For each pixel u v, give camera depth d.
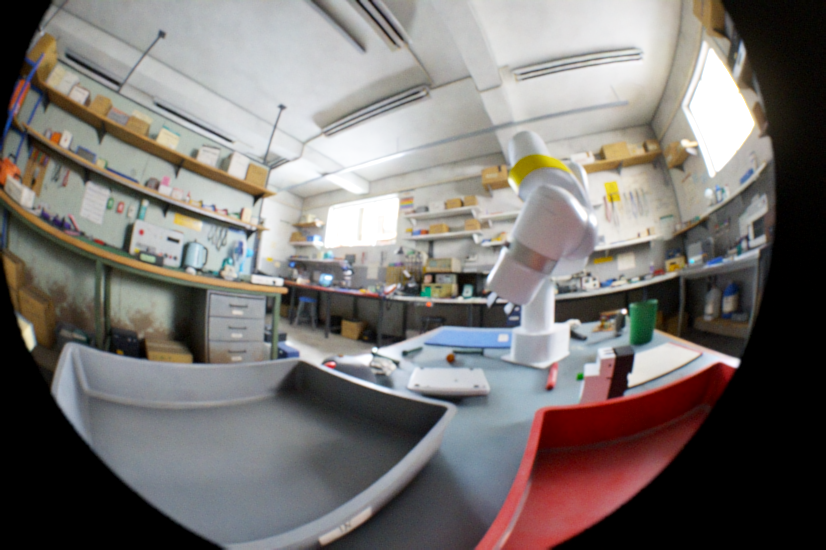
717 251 0.583
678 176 1.383
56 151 0.404
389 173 4.176
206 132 2.845
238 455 0.098
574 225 0.231
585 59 1.436
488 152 3.288
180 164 1.467
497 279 0.280
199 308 1.196
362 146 3.378
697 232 0.997
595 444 0.075
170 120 1.425
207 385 0.176
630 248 1.814
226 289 1.225
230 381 0.205
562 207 0.233
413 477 0.107
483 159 3.361
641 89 1.465
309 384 0.282
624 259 1.828
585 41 1.299
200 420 0.125
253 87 2.209
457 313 2.867
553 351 0.373
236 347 1.174
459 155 3.445
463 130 2.859
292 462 0.115
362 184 4.352
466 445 0.158
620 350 0.156
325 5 1.392
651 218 1.701
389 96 2.393
